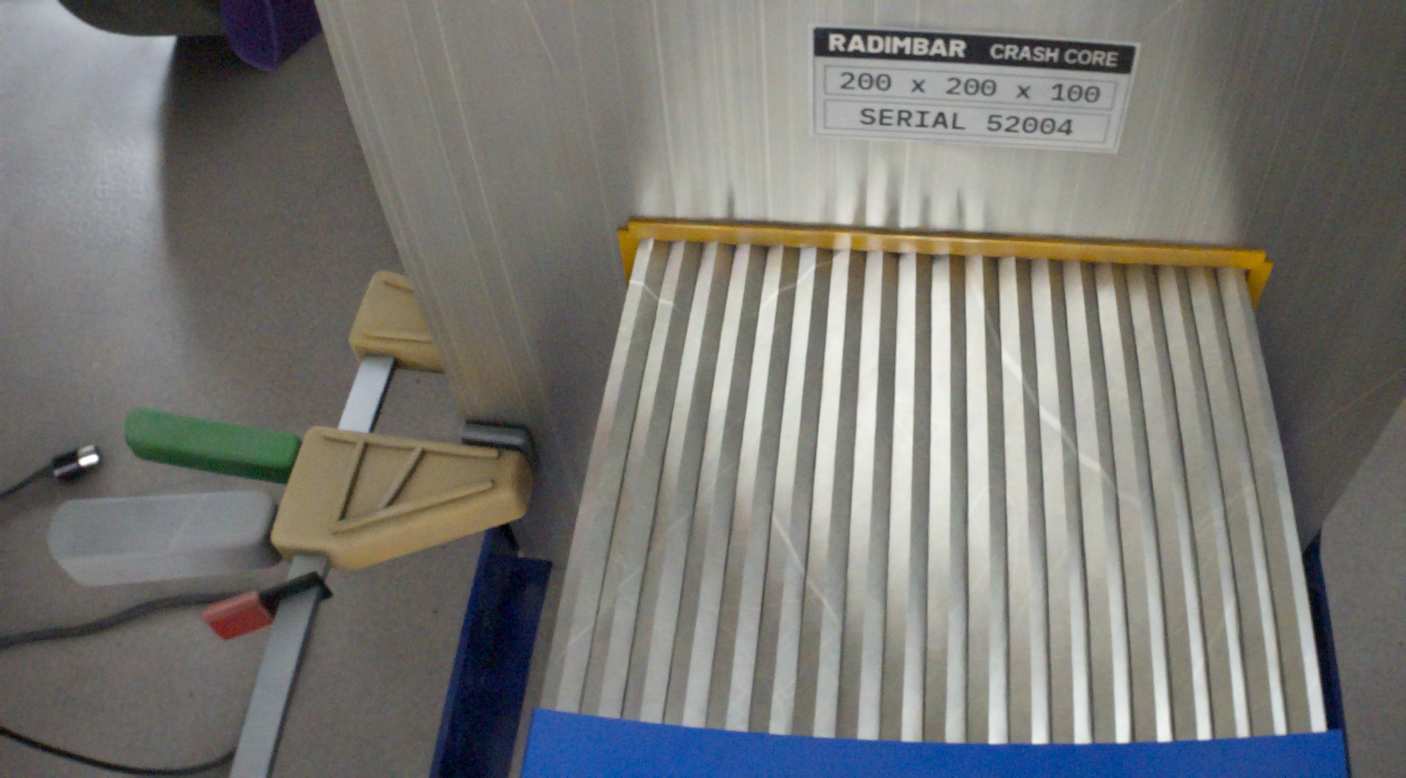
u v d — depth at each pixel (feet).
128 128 3.087
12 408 2.332
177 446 1.452
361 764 1.818
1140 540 0.937
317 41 3.363
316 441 1.460
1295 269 1.168
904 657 0.866
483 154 1.127
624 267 1.223
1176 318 1.114
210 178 2.921
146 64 3.319
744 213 1.164
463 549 2.158
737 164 1.116
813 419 1.038
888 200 1.137
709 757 0.801
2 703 1.787
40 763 1.710
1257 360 1.076
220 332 2.532
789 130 1.080
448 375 1.412
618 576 0.916
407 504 1.386
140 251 2.720
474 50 1.031
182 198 2.865
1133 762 0.791
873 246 1.174
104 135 3.067
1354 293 1.189
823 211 1.154
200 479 2.236
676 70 1.036
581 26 1.006
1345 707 1.890
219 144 3.023
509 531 1.730
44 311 2.561
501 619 1.664
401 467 1.436
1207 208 1.113
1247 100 1.011
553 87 1.059
